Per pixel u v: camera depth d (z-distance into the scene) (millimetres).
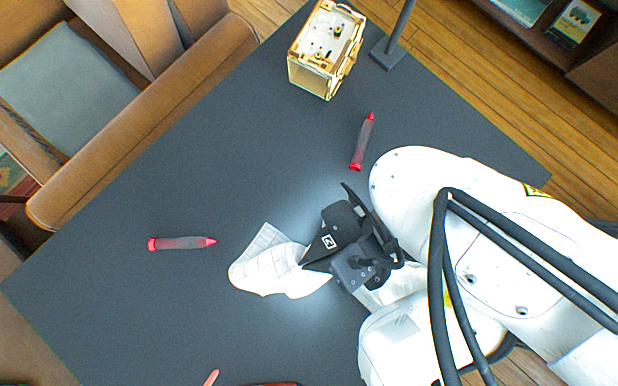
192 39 829
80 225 574
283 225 577
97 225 574
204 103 613
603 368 125
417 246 188
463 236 160
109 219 576
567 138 1399
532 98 1429
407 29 1480
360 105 615
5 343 812
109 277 559
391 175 233
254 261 507
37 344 812
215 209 580
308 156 598
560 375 148
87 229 573
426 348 266
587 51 1234
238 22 797
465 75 1444
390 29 1479
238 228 575
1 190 1339
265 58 630
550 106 1423
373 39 638
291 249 498
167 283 559
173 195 584
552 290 138
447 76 1443
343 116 611
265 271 493
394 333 270
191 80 769
